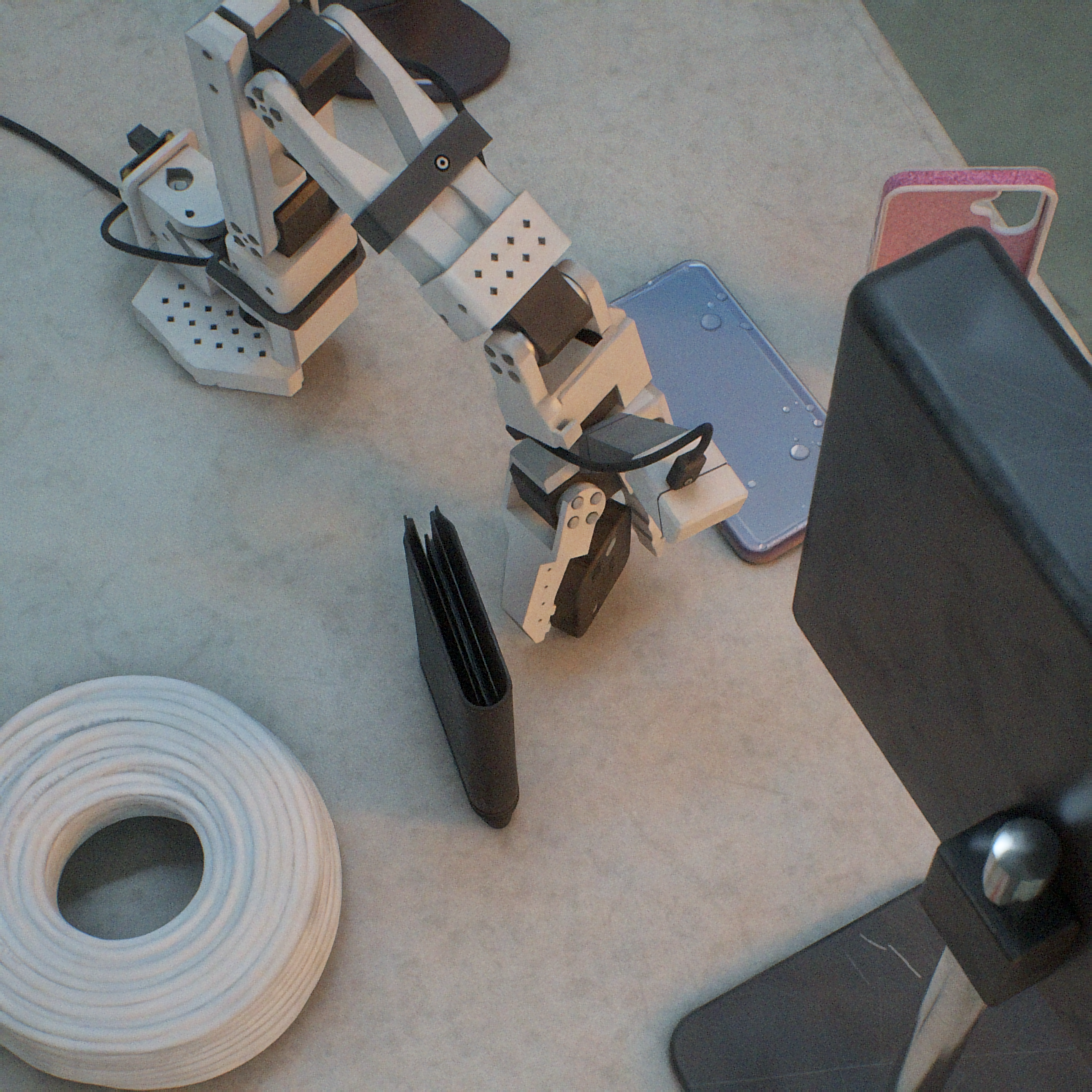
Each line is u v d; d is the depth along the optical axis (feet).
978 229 2.013
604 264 3.907
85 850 3.491
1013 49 7.114
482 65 4.027
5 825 3.309
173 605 3.653
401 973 3.417
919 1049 2.596
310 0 3.109
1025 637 1.980
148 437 3.772
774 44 4.089
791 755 3.556
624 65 4.070
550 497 3.336
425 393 3.806
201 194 3.665
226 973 3.230
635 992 3.407
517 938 3.439
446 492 3.734
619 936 3.440
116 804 3.389
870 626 2.315
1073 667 1.919
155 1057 3.228
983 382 1.945
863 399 2.062
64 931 3.256
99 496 3.729
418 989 3.407
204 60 3.075
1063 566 1.882
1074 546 1.885
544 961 3.425
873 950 3.399
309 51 3.053
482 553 3.691
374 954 3.428
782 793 3.531
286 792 3.336
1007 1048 3.342
